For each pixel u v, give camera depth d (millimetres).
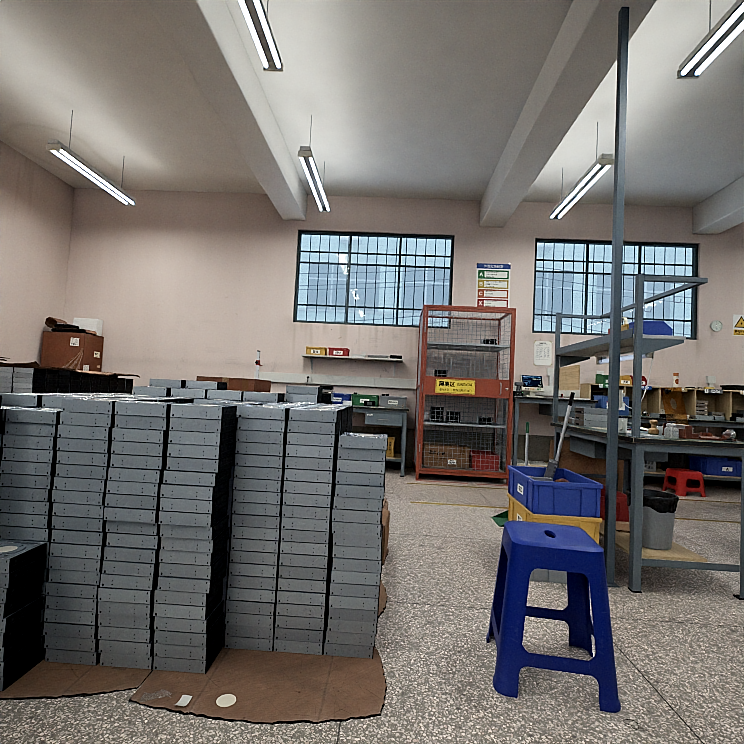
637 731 1314
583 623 1734
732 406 5547
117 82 3902
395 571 2401
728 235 5713
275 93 3942
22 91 4092
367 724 1288
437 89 3785
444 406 5696
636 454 2317
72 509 1501
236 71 3271
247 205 6006
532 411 5719
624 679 1559
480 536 3079
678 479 4884
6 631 1339
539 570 2364
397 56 3436
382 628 1815
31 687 1361
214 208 6024
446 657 1637
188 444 1501
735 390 5301
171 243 6028
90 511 1499
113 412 1508
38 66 3750
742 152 4483
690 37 3123
